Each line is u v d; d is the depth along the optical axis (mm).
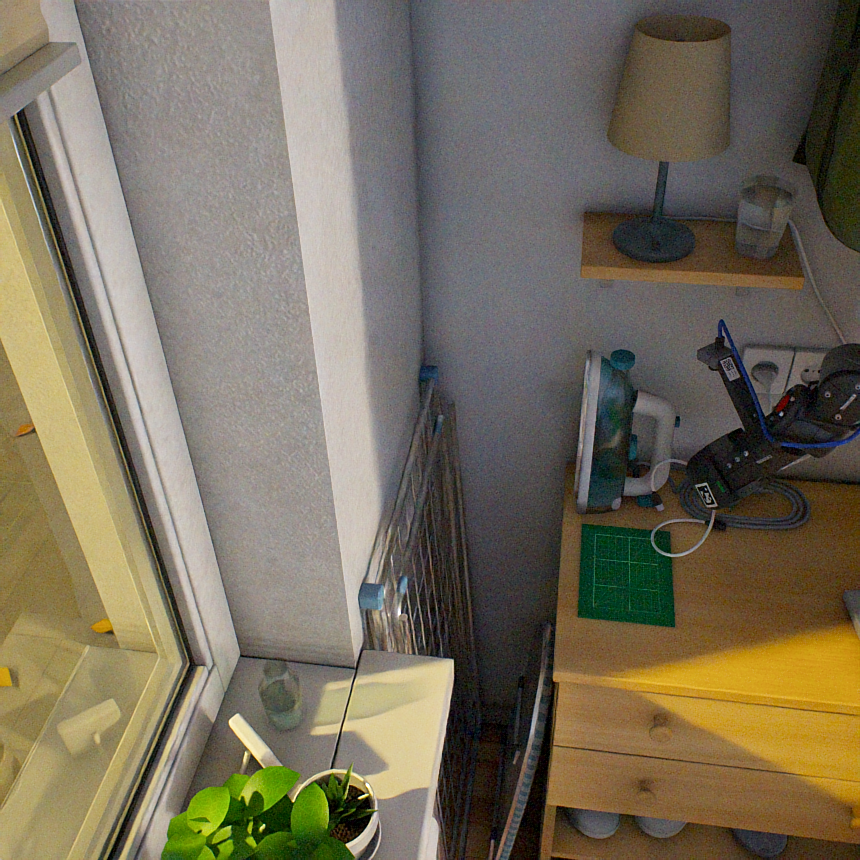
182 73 674
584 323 1389
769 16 1087
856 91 947
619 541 1393
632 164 1224
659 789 1382
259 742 952
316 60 755
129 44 666
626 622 1280
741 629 1267
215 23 647
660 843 1596
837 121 980
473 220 1309
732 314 1343
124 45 667
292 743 1032
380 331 1102
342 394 934
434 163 1264
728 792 1360
